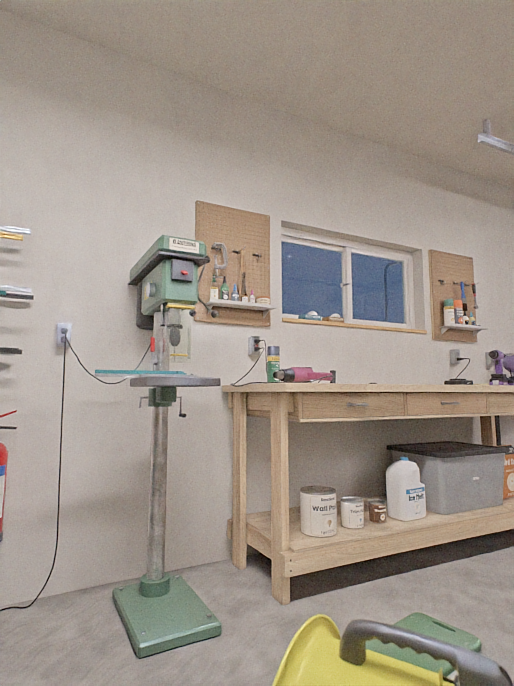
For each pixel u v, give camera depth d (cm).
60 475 185.5
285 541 184.4
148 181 230.3
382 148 312.9
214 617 163.1
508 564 226.8
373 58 233.7
